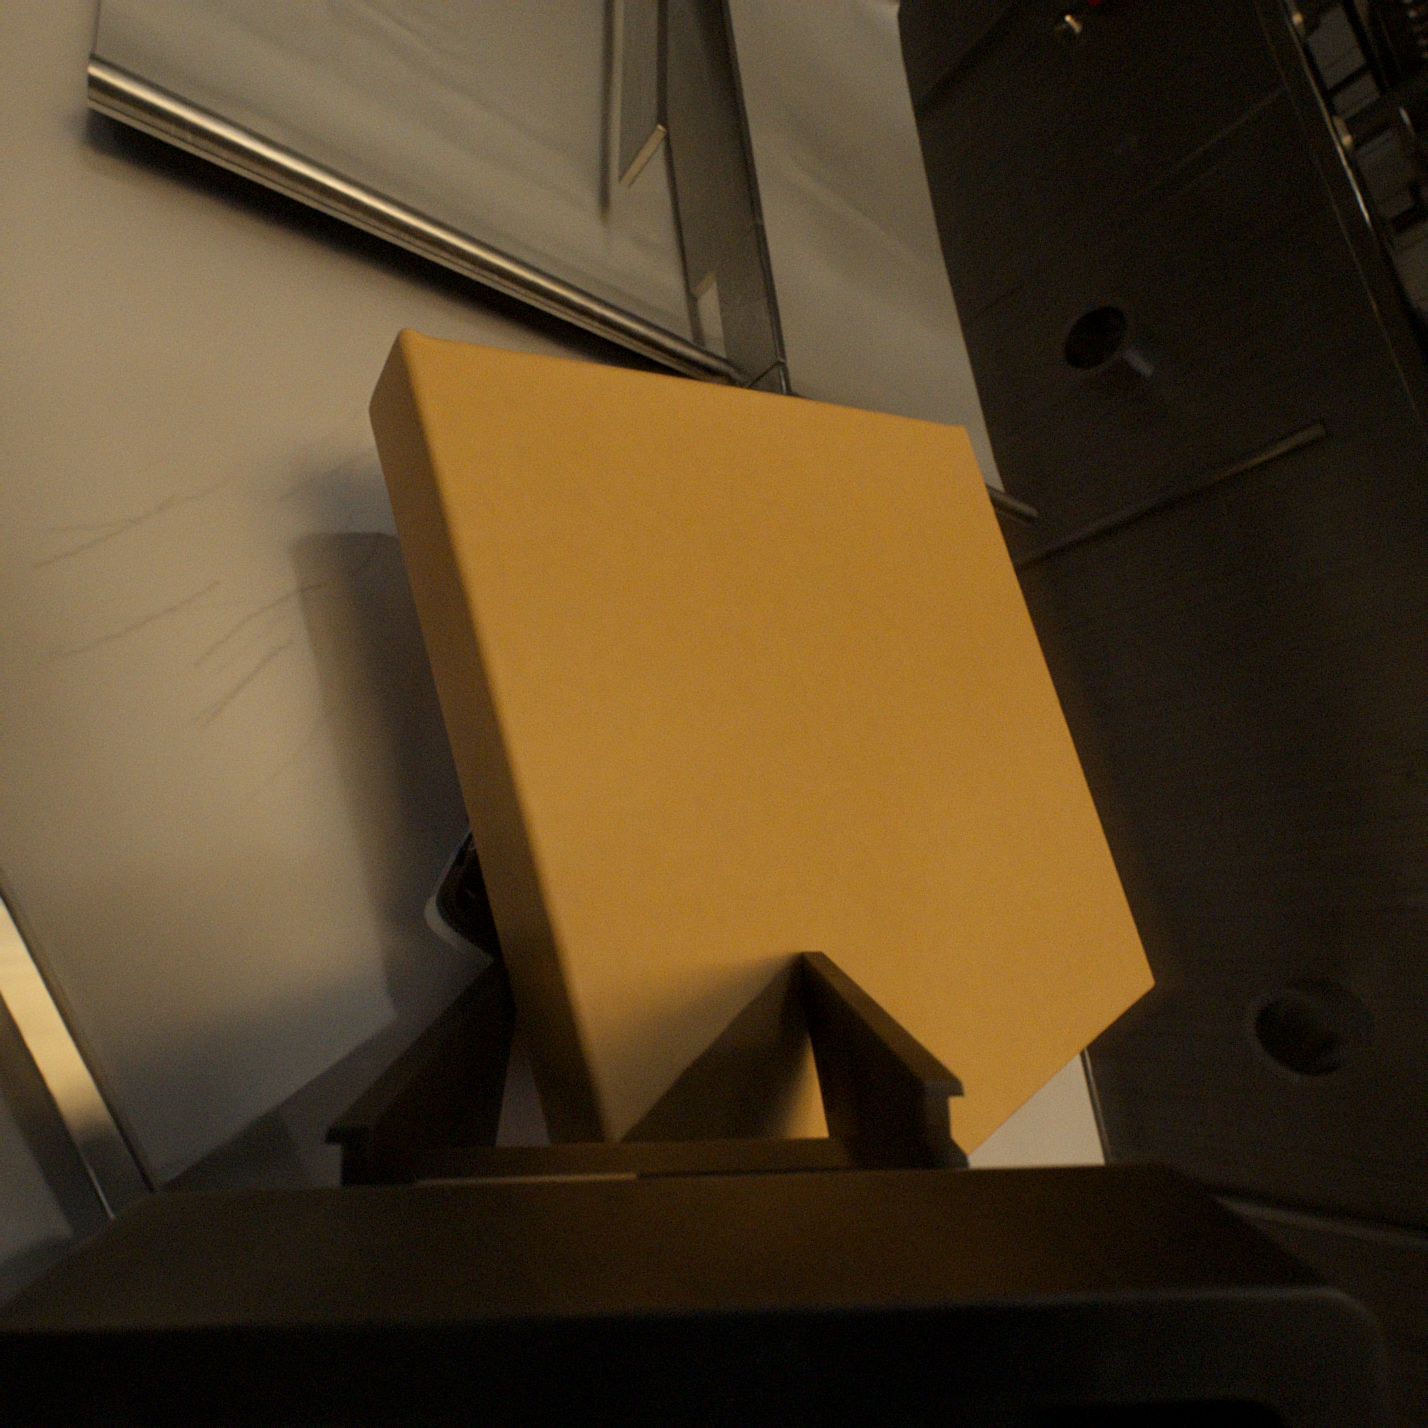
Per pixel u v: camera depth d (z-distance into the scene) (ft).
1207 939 2.437
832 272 1.278
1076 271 2.841
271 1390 0.165
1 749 0.474
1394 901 2.091
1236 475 2.417
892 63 1.678
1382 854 2.113
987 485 1.302
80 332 0.561
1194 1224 0.197
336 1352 0.166
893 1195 0.214
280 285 0.670
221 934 0.520
